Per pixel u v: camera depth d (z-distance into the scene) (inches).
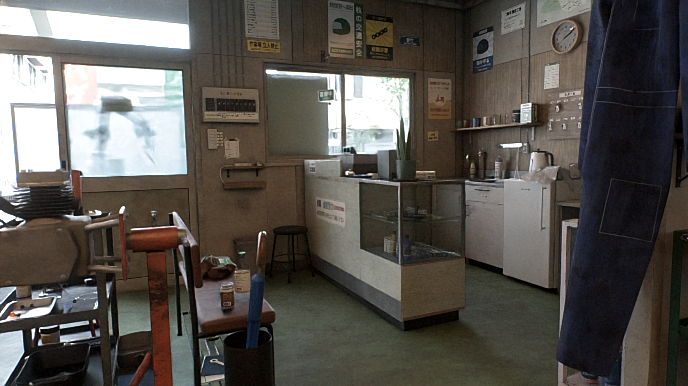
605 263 57.36
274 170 157.03
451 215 173.16
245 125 151.59
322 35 160.96
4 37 121.70
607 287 57.26
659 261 59.54
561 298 73.47
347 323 110.94
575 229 124.07
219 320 67.08
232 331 69.70
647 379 60.57
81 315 66.59
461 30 186.66
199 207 147.29
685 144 49.65
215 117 144.86
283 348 97.14
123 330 108.83
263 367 60.33
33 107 193.20
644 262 55.56
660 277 59.90
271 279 151.70
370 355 93.05
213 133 146.02
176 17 175.94
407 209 124.15
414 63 178.24
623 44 56.19
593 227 57.53
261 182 151.45
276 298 131.35
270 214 157.58
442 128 186.34
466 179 184.57
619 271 56.85
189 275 66.31
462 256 110.57
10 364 91.69
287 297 132.11
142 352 89.95
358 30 166.72
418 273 105.27
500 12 167.95
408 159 104.24
